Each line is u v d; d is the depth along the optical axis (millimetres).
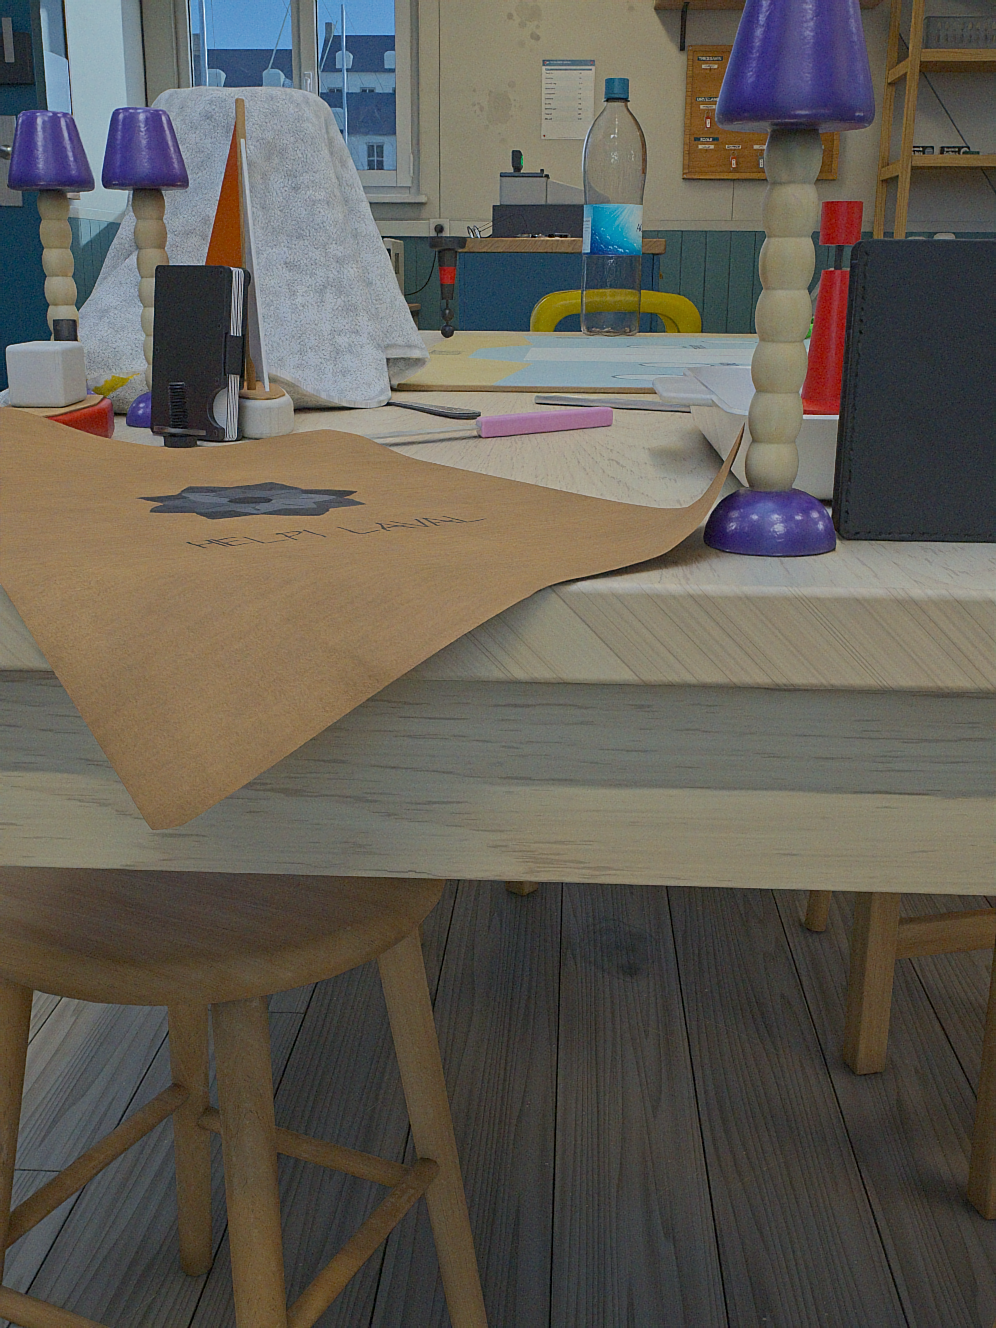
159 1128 1406
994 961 1238
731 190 5738
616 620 398
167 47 5709
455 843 463
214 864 469
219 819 465
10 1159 915
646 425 815
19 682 456
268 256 929
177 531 464
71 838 470
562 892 2002
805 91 395
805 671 399
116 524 475
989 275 439
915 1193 1316
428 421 827
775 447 439
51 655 388
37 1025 1596
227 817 465
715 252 5803
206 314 708
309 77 5718
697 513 435
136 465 615
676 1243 1245
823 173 5675
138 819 466
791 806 453
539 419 767
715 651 399
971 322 443
